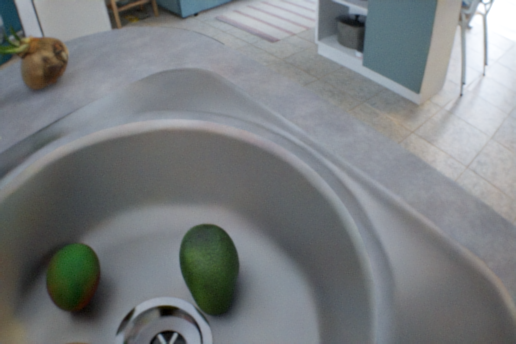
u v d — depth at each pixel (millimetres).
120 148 396
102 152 391
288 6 2997
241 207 435
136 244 441
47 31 1603
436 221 261
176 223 458
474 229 250
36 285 378
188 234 359
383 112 1815
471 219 257
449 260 233
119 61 499
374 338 204
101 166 402
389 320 208
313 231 345
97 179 410
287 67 2203
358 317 246
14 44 406
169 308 383
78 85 462
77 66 508
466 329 193
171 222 459
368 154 320
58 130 385
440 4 1420
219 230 361
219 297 347
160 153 408
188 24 2871
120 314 375
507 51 2347
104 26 1808
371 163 311
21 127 404
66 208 403
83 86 457
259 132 351
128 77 459
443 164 1517
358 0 1894
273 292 383
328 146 331
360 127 348
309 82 2061
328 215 303
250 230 434
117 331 359
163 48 513
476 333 190
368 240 255
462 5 1629
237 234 438
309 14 2830
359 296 249
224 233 362
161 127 383
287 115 369
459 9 1583
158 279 406
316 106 377
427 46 1561
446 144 1609
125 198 445
